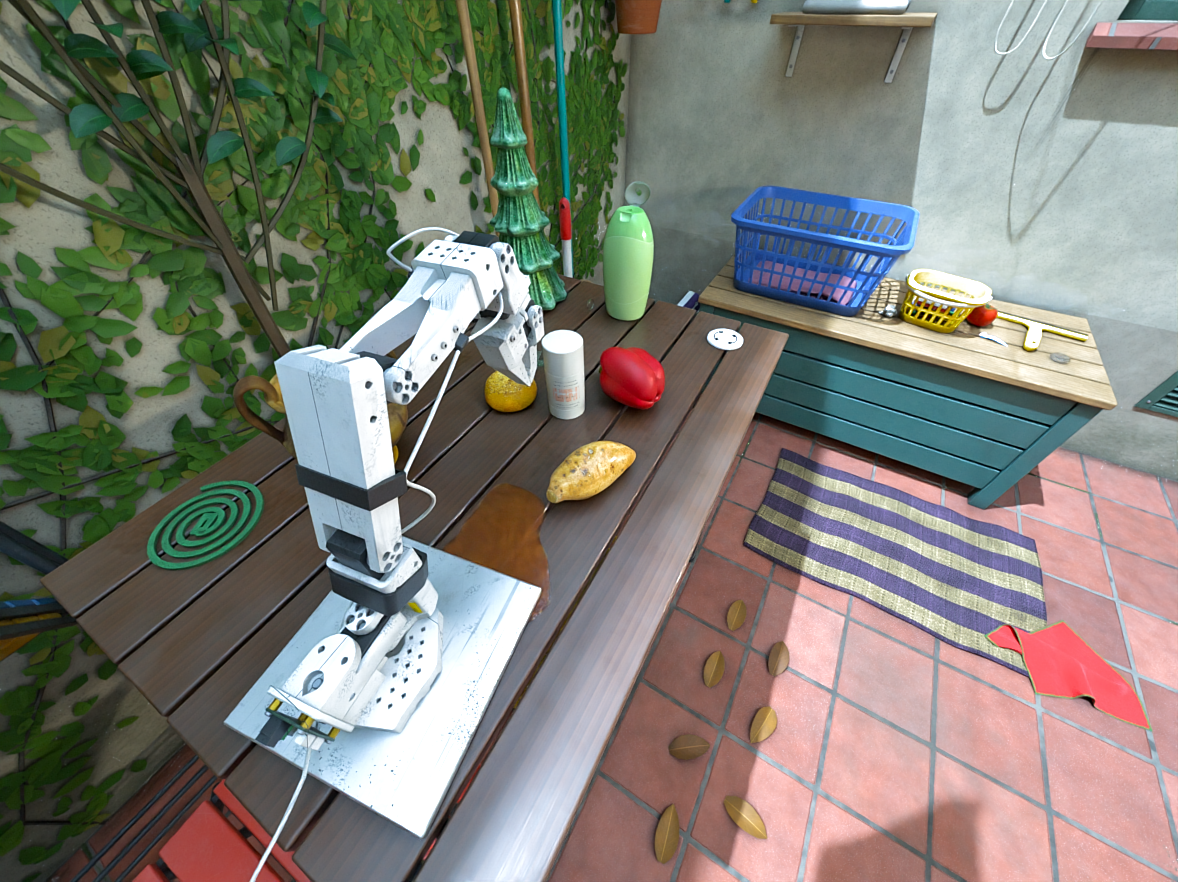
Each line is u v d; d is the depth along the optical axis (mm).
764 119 1321
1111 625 1070
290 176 710
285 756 313
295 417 241
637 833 818
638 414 572
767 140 1351
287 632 383
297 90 673
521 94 996
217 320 694
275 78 645
